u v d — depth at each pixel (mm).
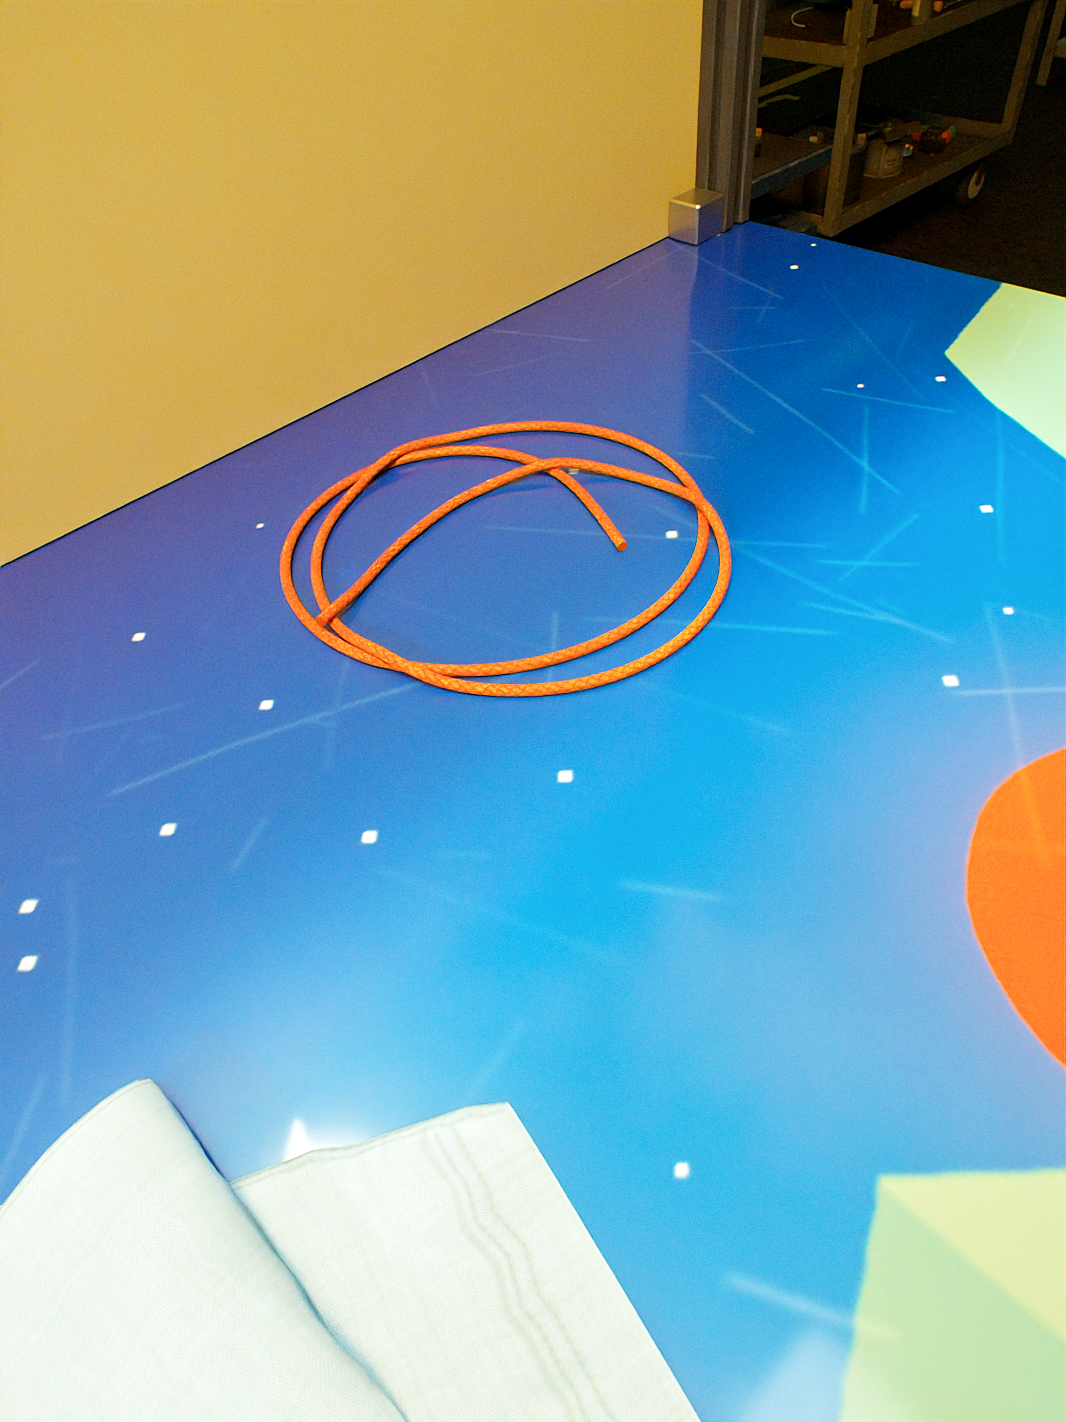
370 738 364
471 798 339
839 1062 262
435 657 393
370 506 477
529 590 419
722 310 597
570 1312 223
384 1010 285
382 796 343
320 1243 239
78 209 416
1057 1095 251
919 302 580
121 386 466
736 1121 253
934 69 3552
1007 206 2581
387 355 567
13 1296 226
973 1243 229
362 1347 223
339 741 365
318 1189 248
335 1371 209
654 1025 274
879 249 2459
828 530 430
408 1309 227
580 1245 233
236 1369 207
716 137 655
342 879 320
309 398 544
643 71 599
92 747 374
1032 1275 223
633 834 322
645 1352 215
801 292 605
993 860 303
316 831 335
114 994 297
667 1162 248
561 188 598
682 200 663
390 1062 273
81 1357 214
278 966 298
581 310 615
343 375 553
